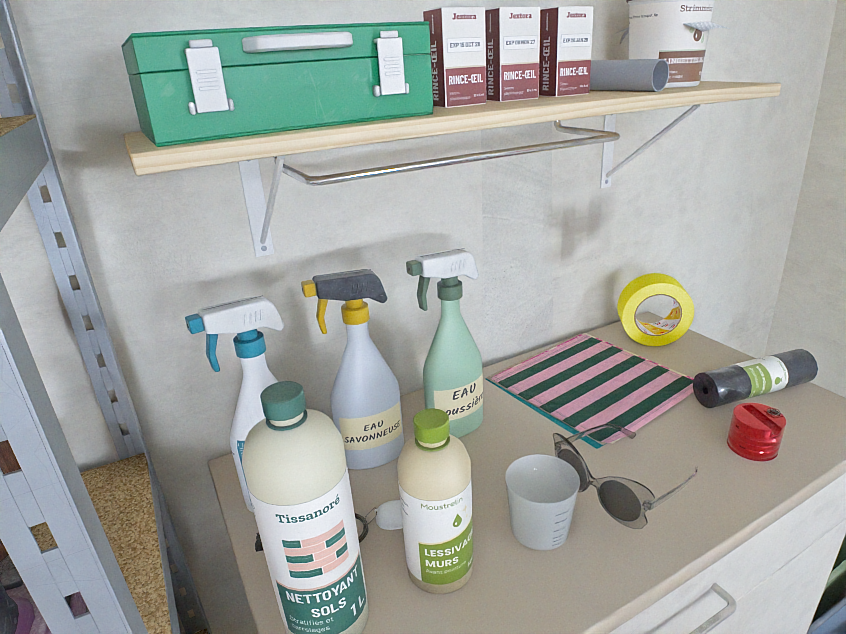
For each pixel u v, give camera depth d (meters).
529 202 0.912
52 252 0.593
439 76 0.635
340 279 0.644
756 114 1.116
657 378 0.899
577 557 0.596
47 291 0.625
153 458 0.755
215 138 0.484
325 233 0.763
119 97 0.594
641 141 0.987
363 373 0.694
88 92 0.579
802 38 1.106
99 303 0.630
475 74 0.645
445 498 0.505
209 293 0.715
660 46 0.762
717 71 1.019
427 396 0.767
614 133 0.739
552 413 0.829
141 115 0.535
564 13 0.672
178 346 0.720
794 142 1.213
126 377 0.701
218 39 0.458
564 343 1.026
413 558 0.551
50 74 0.557
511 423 0.820
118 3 0.564
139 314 0.682
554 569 0.583
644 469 0.714
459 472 0.507
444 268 0.698
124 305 0.670
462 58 0.630
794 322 1.380
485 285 0.929
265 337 0.774
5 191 0.315
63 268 0.604
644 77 0.709
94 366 0.655
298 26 0.486
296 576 0.460
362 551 0.619
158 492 0.715
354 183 0.758
